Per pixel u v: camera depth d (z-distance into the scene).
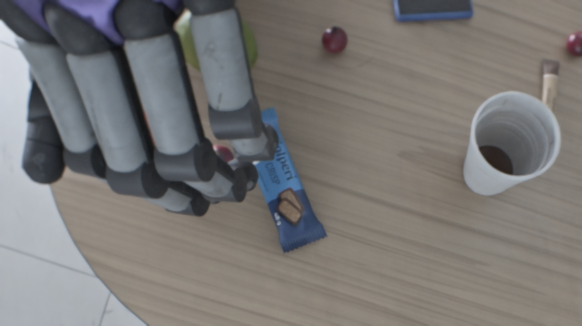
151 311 0.402
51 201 1.440
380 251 0.410
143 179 0.269
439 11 0.408
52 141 0.276
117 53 0.226
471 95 0.417
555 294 0.414
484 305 0.411
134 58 0.218
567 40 0.408
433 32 0.418
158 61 0.219
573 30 0.422
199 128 0.256
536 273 0.414
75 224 0.403
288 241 0.397
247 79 0.238
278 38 0.413
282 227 0.389
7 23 0.225
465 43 0.418
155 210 0.405
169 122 0.241
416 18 0.412
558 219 0.416
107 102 0.235
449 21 0.419
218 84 0.232
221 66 0.225
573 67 0.421
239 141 0.263
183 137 0.249
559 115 0.419
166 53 0.219
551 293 0.414
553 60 0.417
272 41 0.413
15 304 1.426
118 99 0.237
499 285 0.412
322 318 0.407
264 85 0.411
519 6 0.421
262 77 0.412
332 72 0.414
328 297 0.407
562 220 0.416
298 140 0.411
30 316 1.427
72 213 0.403
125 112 0.244
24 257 1.432
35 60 0.234
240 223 0.407
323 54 0.414
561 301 0.414
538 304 0.413
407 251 0.411
